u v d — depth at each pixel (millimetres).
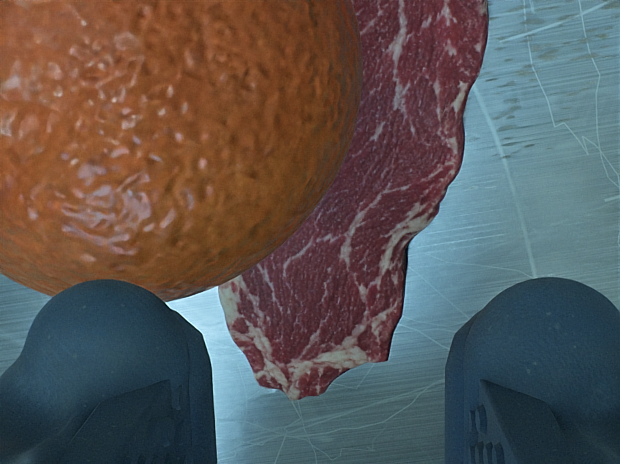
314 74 238
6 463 148
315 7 239
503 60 304
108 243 234
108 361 159
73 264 239
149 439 155
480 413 158
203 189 231
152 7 223
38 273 244
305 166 242
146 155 226
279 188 239
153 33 223
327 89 241
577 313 158
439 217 324
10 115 226
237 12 228
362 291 322
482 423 157
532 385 156
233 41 228
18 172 229
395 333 339
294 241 318
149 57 223
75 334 160
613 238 321
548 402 154
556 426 149
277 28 232
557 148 312
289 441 358
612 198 317
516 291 161
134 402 157
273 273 323
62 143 225
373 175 306
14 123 226
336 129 246
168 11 224
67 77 222
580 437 147
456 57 293
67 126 224
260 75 230
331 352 331
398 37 291
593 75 303
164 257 238
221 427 358
